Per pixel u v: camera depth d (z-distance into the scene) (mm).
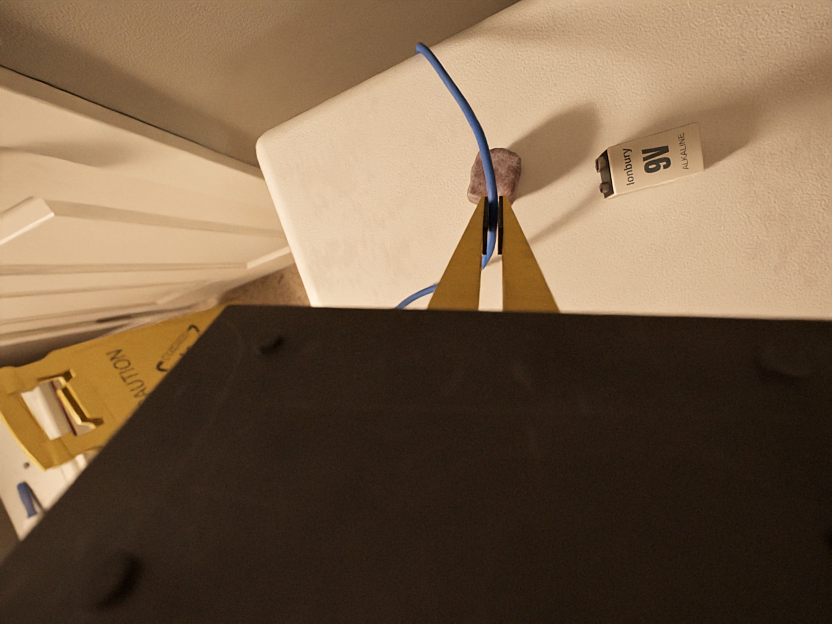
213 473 55
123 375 857
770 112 181
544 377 61
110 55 224
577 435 53
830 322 63
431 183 221
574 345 66
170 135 313
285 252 967
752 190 188
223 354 75
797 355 57
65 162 308
